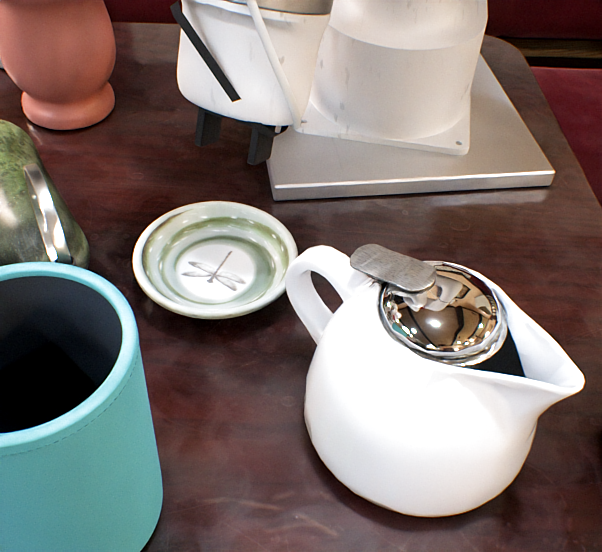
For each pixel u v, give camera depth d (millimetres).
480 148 530
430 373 295
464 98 531
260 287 426
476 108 567
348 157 513
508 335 365
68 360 313
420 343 299
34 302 286
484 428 302
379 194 505
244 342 409
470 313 304
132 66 610
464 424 299
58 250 281
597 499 353
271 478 351
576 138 962
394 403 302
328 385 325
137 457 276
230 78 355
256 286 427
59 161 515
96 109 541
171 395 382
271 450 362
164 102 574
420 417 299
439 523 340
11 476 234
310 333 383
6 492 241
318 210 493
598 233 492
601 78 1075
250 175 515
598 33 1103
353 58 489
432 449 302
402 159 515
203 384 388
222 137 546
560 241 484
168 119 558
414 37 483
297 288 371
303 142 523
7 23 483
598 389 400
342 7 505
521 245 479
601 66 1234
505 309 322
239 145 540
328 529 335
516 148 532
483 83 594
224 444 363
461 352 298
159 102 574
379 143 526
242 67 352
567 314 438
